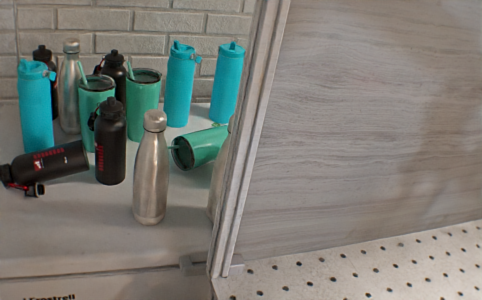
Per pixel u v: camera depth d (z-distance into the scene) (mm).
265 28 522
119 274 888
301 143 687
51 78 984
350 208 823
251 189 711
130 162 1103
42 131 1022
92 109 1030
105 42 1322
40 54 1095
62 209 925
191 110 1369
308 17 564
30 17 1210
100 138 946
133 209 916
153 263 888
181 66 1165
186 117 1270
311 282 797
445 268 871
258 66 549
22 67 935
